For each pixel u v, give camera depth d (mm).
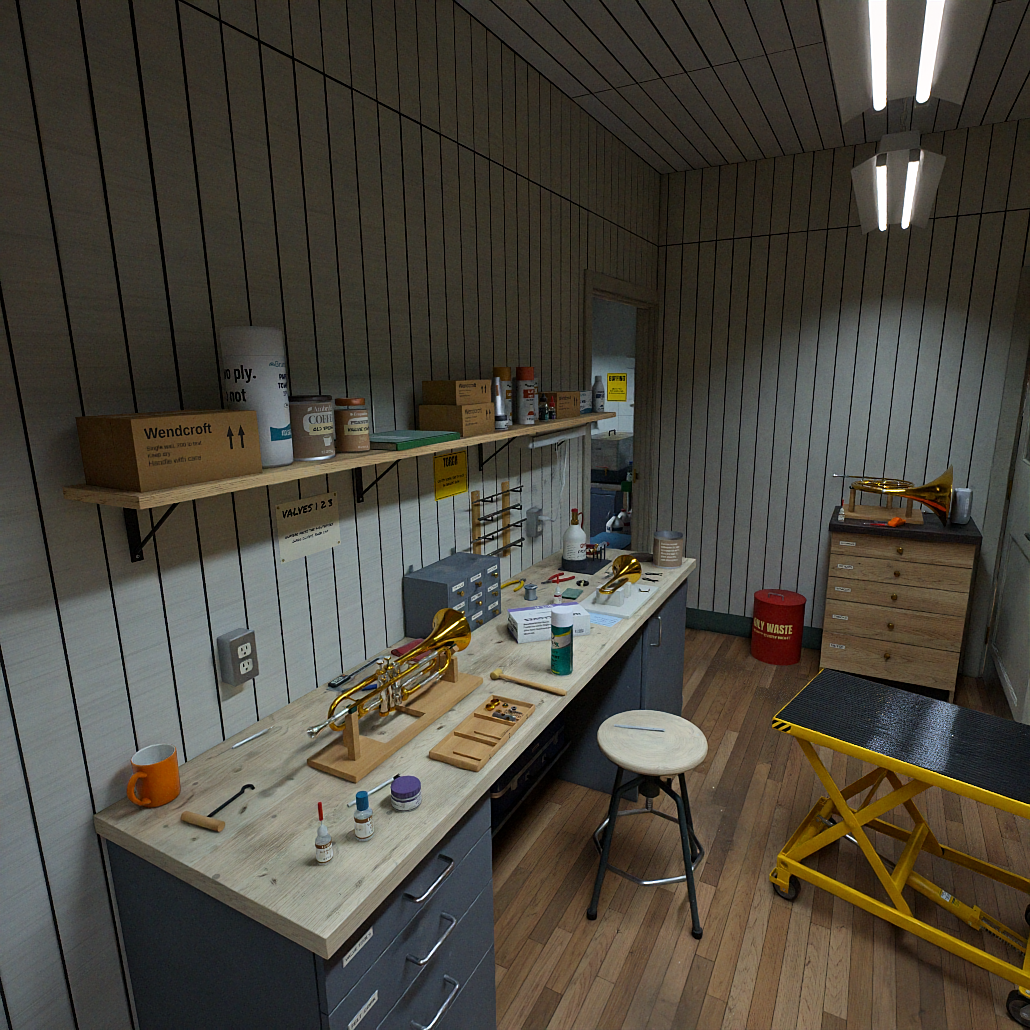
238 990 1172
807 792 2667
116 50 1190
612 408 6616
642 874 2248
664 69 2516
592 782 2699
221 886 1099
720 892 2166
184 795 1328
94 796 1283
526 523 2788
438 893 1318
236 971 1161
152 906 1262
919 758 1798
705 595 4272
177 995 1288
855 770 2807
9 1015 1186
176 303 1335
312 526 1716
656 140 3301
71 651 1219
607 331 6480
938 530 3188
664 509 4287
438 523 2223
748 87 2686
